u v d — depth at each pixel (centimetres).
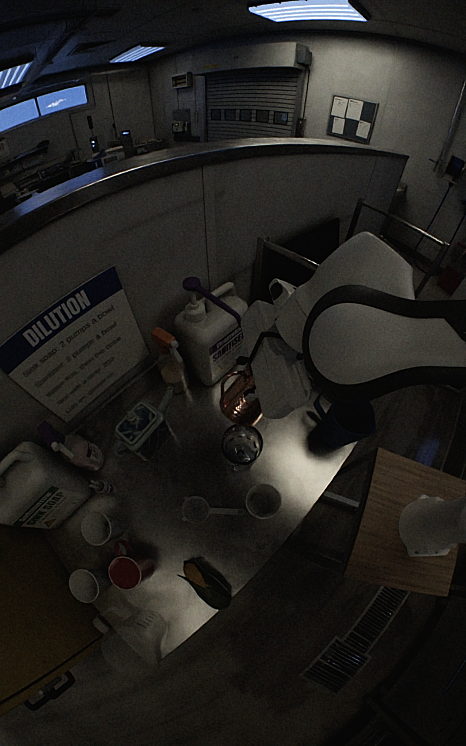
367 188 105.7
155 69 264.7
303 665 86.3
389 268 21.9
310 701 71.7
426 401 174.8
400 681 62.6
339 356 17.9
